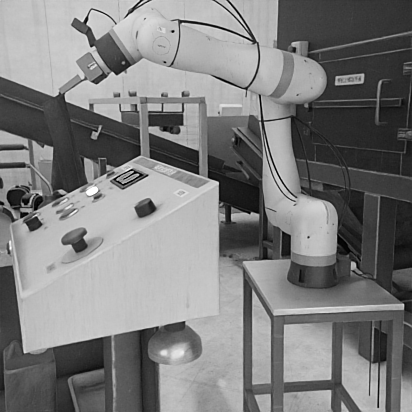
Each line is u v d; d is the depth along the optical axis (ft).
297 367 7.750
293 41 9.087
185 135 25.318
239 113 18.203
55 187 4.718
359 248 9.586
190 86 24.972
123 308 2.619
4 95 10.918
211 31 24.905
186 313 2.768
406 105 6.739
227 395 7.033
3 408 5.806
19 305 2.725
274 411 4.583
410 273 11.948
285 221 5.113
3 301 5.974
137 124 12.963
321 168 8.590
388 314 4.549
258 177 12.852
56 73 22.510
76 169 4.602
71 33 22.474
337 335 5.977
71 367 6.436
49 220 3.500
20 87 11.281
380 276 7.636
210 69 4.258
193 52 4.104
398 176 6.997
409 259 9.790
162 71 24.301
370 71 7.306
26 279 2.615
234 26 25.322
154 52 4.025
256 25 25.768
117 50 4.359
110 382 3.468
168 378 7.466
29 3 21.681
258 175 12.950
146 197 3.029
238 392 7.101
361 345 8.055
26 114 11.139
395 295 8.121
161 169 3.471
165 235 2.637
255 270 5.432
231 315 9.596
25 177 22.764
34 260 2.841
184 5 24.177
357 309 4.497
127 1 23.150
